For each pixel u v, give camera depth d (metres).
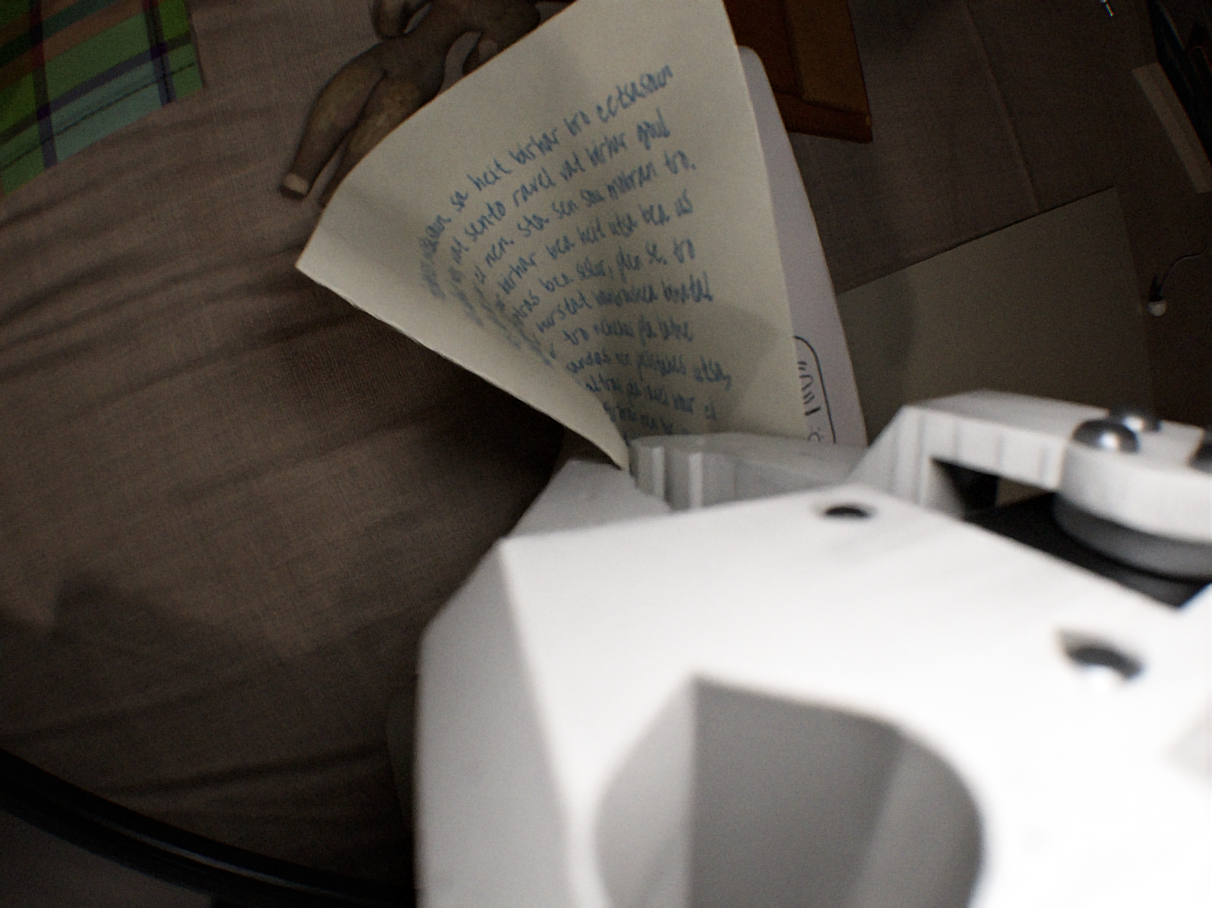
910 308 0.203
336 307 0.137
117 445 0.119
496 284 0.128
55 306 0.108
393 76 0.119
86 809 0.108
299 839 0.142
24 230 0.101
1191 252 0.348
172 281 0.120
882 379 0.200
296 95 0.126
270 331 0.132
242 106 0.121
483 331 0.088
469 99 0.109
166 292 0.120
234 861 0.127
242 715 0.135
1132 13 0.289
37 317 0.106
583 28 0.090
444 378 0.149
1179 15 0.394
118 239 0.113
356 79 0.114
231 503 0.132
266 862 0.134
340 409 0.140
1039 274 0.237
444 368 0.148
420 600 0.151
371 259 0.076
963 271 0.214
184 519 0.127
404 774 0.150
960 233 0.214
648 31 0.082
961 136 0.212
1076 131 0.254
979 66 0.217
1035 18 0.239
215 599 0.131
